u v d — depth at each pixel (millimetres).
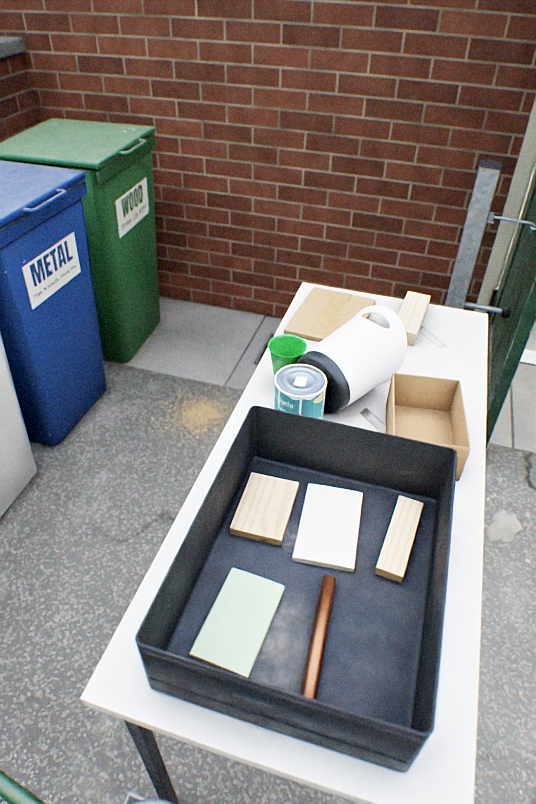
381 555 898
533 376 2506
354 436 969
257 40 2067
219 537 940
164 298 2957
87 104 2421
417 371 1307
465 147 2088
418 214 2301
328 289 1560
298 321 1433
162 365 2517
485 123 2016
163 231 2718
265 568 898
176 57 2189
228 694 678
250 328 2755
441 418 1179
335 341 1140
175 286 2906
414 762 693
